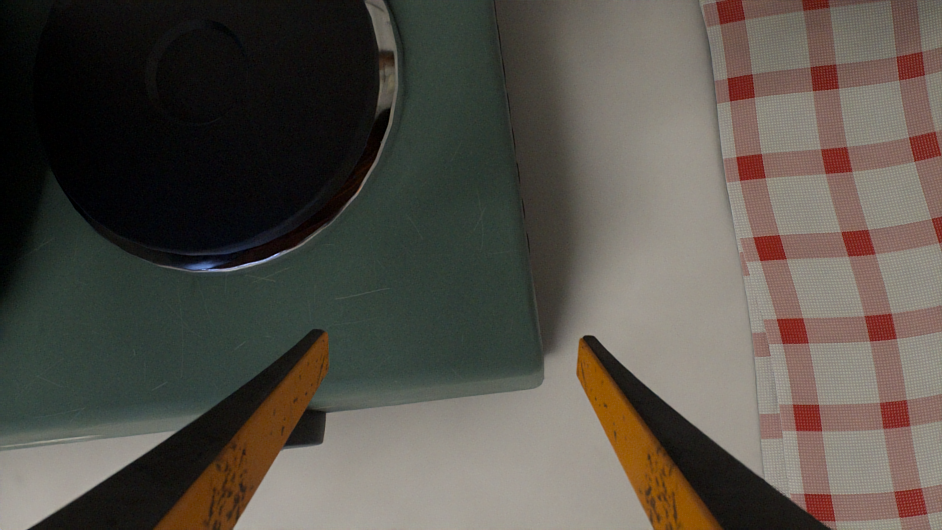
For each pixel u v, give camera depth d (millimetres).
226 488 77
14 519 288
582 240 266
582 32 272
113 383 206
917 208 249
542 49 274
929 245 247
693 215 261
